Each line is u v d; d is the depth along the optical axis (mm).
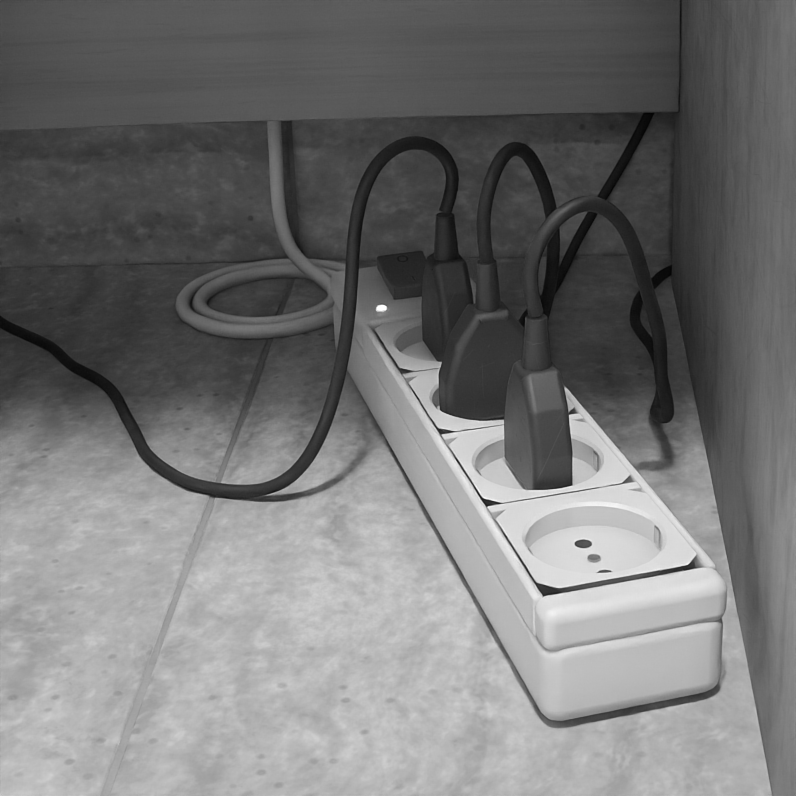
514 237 822
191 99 736
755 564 478
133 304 795
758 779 447
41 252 845
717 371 581
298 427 663
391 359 619
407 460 602
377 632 525
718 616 469
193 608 543
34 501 616
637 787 447
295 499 608
